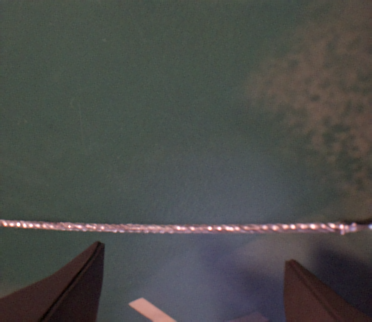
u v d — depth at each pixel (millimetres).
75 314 86
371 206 169
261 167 170
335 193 169
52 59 165
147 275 221
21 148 192
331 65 142
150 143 175
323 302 78
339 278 195
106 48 157
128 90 165
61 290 81
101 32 155
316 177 167
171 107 164
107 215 203
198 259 207
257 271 203
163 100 164
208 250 202
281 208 179
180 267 213
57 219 212
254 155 168
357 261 187
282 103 154
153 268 217
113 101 169
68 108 175
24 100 178
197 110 163
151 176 184
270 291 209
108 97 168
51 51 163
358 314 72
